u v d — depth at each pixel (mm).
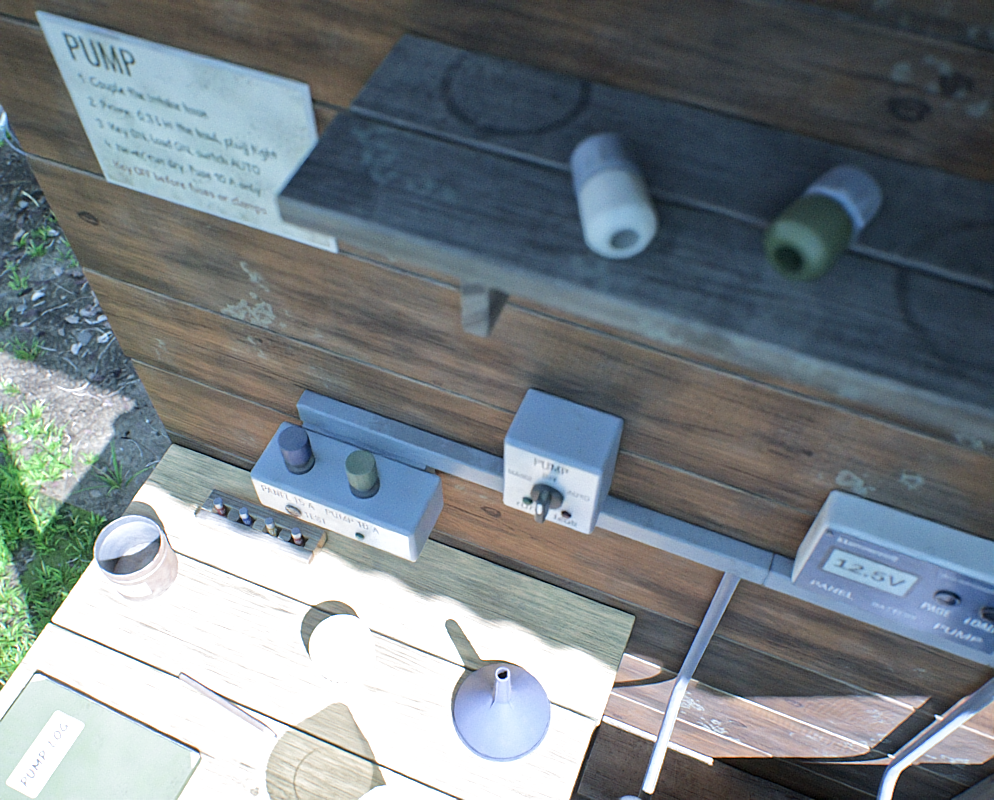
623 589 1071
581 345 765
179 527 1166
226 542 1155
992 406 439
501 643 1087
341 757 1018
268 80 666
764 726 1217
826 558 795
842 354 455
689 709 1269
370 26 600
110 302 1010
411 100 556
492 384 856
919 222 503
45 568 2078
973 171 521
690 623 1072
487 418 903
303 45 633
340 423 974
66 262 2573
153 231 874
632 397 792
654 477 872
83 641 1087
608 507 916
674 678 1208
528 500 861
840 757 1201
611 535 986
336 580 1129
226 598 1116
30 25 723
